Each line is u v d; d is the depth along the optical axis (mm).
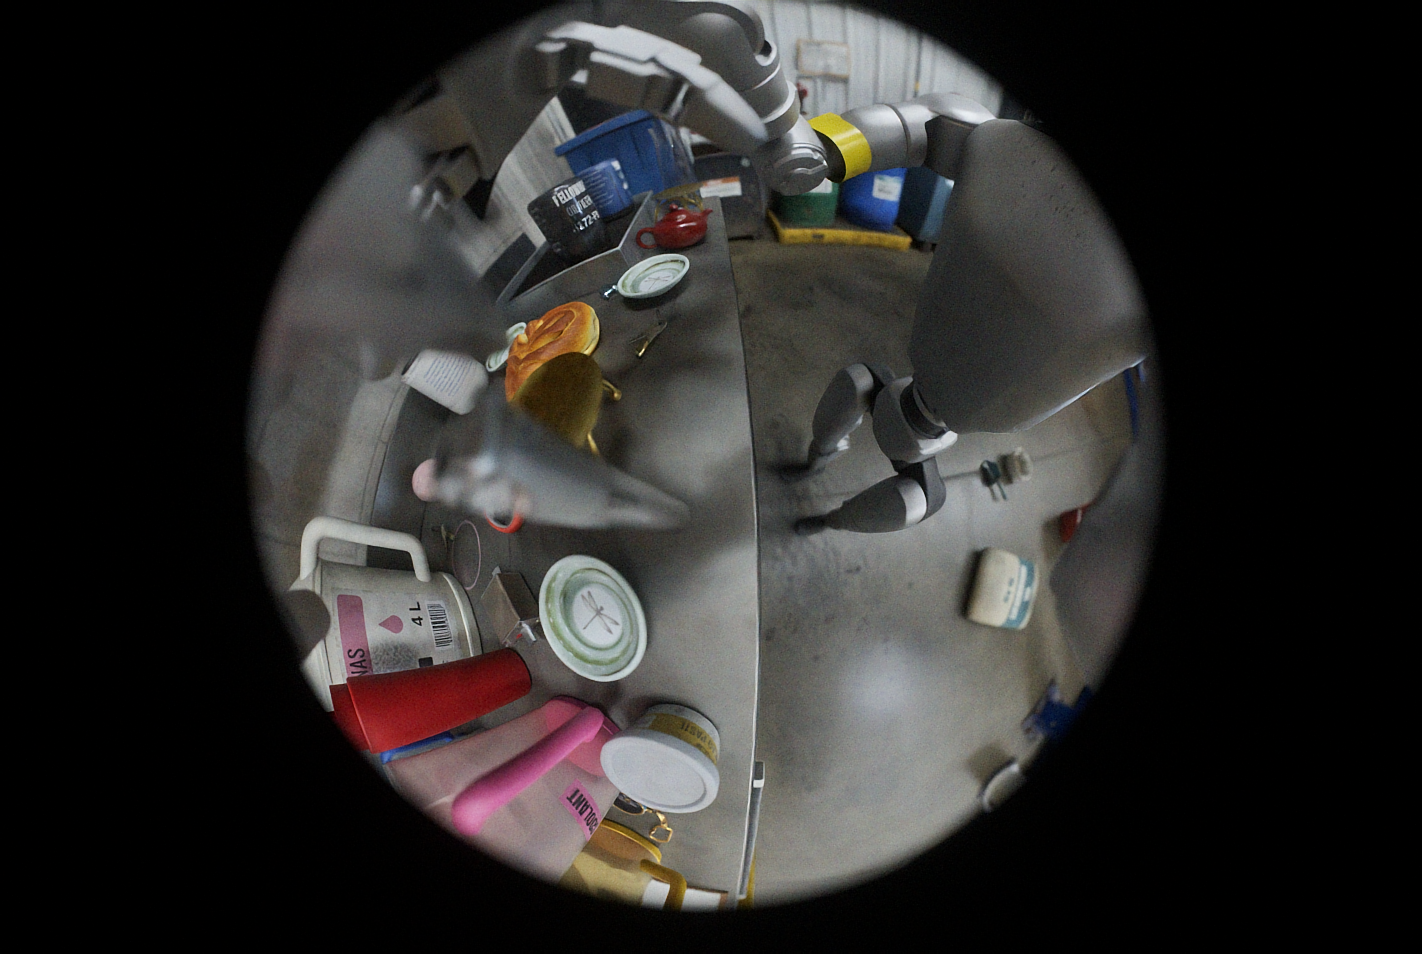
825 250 1604
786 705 661
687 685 124
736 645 131
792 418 1130
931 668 546
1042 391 73
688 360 221
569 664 120
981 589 554
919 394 252
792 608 836
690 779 60
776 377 1227
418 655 78
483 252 348
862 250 1548
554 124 243
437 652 99
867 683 617
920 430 271
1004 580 497
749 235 1874
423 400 261
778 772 492
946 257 117
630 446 201
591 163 390
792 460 1060
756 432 1142
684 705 117
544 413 154
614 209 354
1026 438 739
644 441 199
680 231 277
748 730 102
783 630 807
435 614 122
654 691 125
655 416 206
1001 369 105
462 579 188
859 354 1180
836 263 1513
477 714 69
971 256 89
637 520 96
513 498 51
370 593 67
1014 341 84
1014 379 95
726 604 143
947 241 108
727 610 142
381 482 175
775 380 1222
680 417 201
